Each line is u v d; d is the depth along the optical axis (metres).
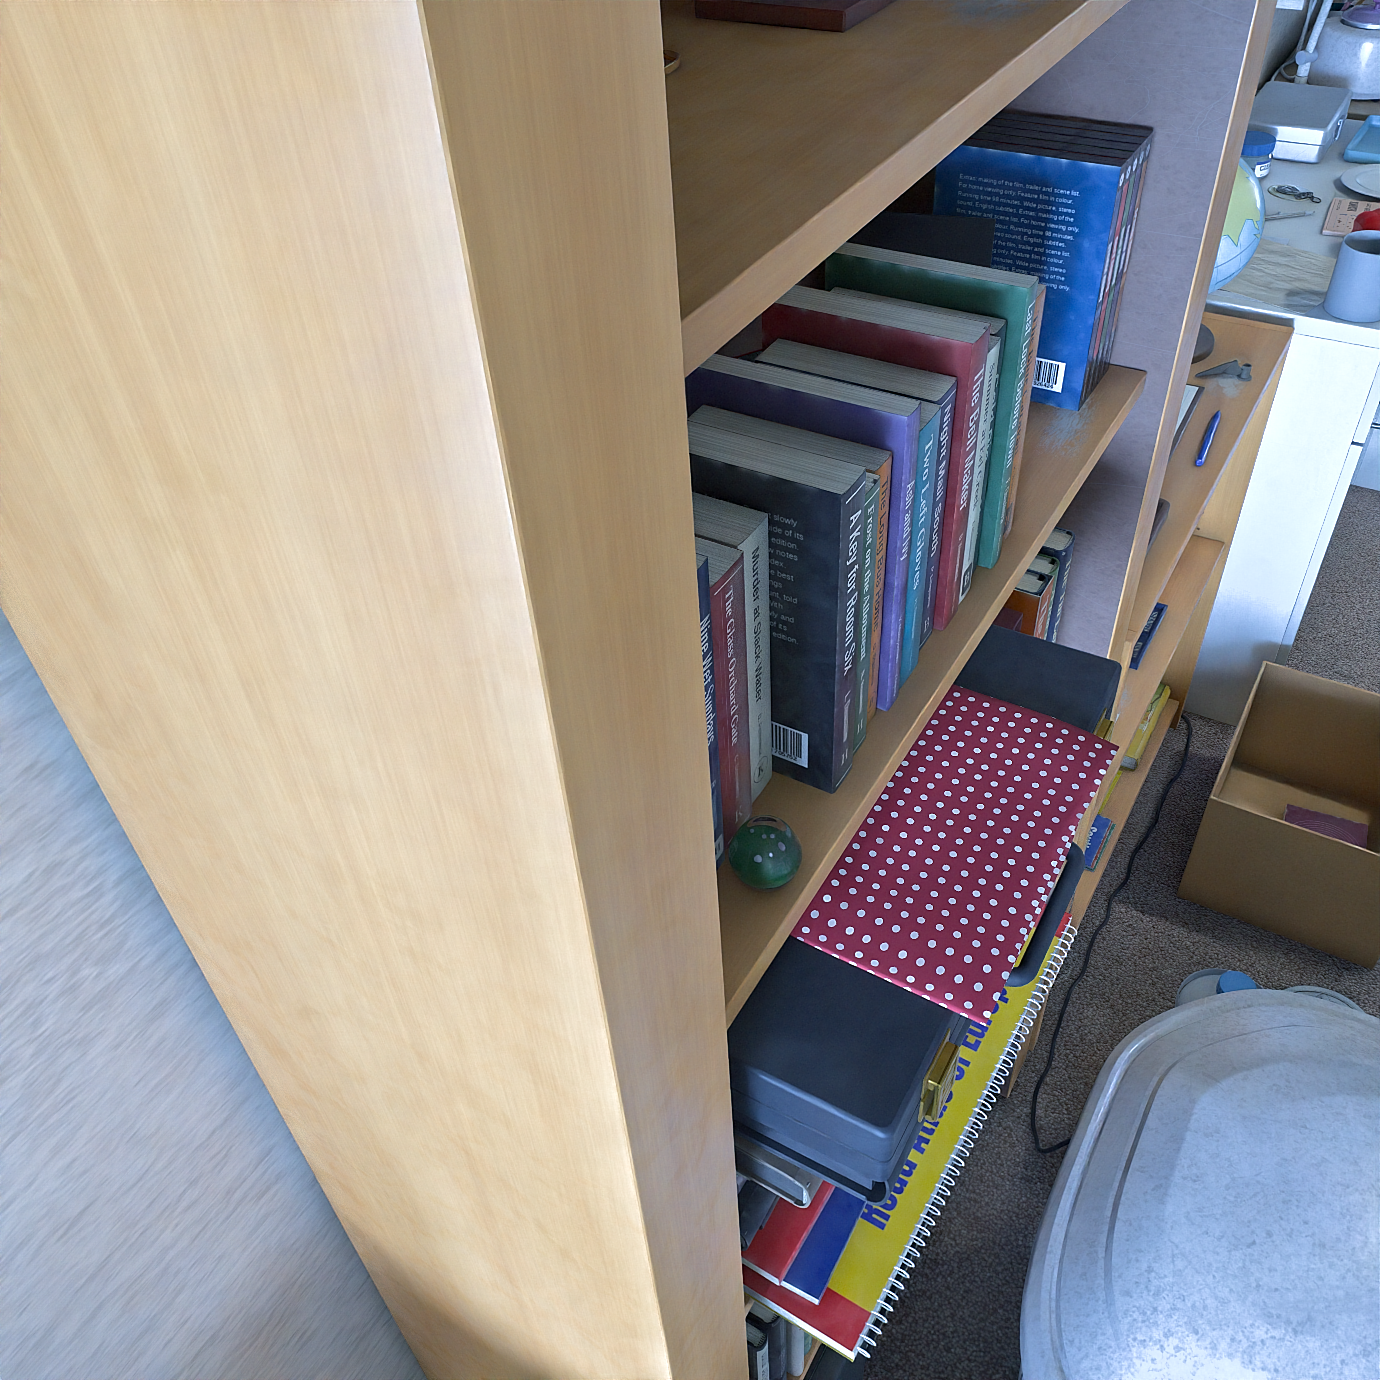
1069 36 0.569
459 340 0.251
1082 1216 1.219
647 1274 0.553
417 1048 0.531
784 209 0.410
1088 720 0.779
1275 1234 1.135
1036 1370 1.136
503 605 0.299
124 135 0.267
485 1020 0.470
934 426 0.644
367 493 0.300
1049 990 1.753
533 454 0.275
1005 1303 1.574
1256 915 1.963
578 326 0.274
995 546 0.819
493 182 0.236
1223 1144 1.205
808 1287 0.808
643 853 0.396
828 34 0.559
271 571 0.348
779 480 0.568
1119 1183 1.221
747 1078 0.618
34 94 0.275
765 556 0.592
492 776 0.353
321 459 0.302
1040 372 0.970
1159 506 1.452
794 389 0.627
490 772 0.352
